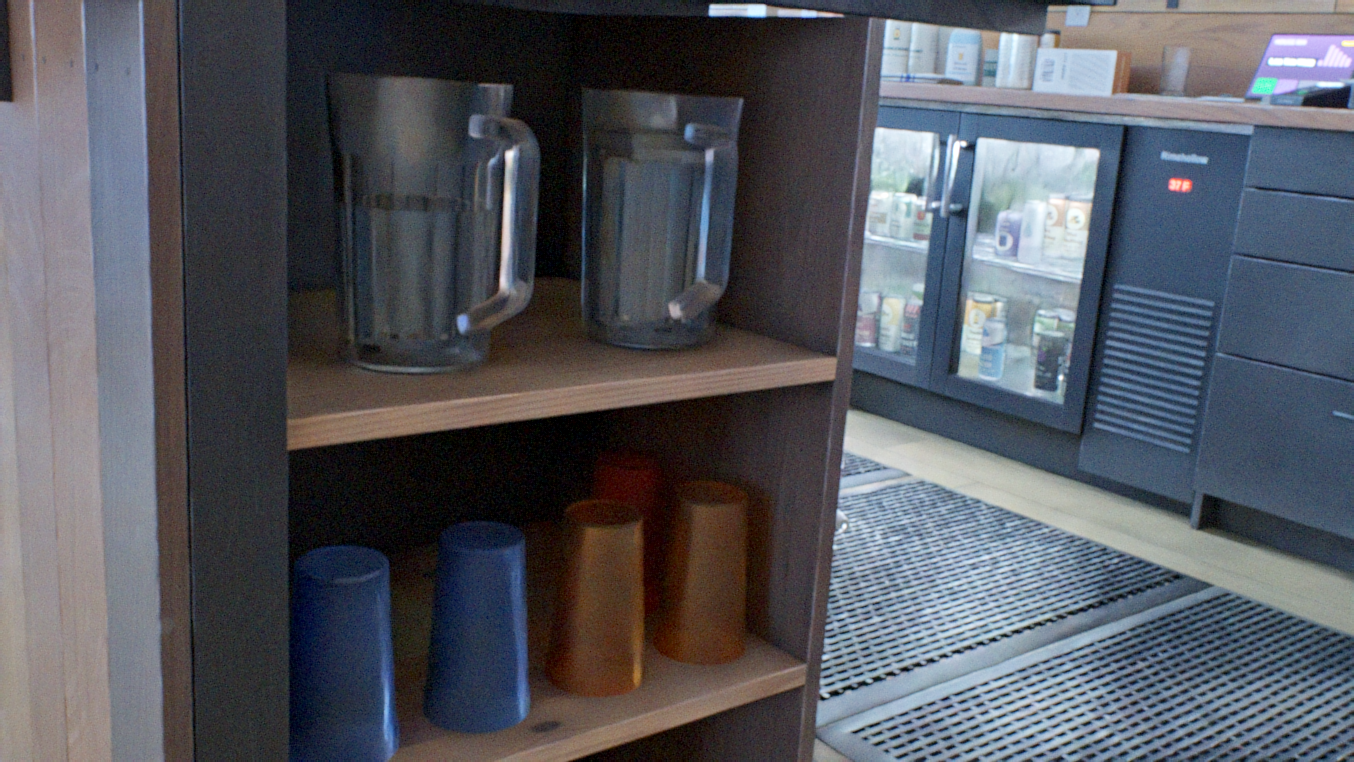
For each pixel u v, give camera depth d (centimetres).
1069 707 196.0
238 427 76.5
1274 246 263.6
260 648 80.6
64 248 85.0
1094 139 296.1
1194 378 283.4
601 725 101.8
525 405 89.9
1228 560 268.0
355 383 89.0
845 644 212.4
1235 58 332.4
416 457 134.4
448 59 126.6
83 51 77.2
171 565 75.8
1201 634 226.5
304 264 122.2
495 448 140.3
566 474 143.3
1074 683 203.9
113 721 86.6
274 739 82.6
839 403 109.9
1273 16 323.8
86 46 76.5
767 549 117.9
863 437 343.0
